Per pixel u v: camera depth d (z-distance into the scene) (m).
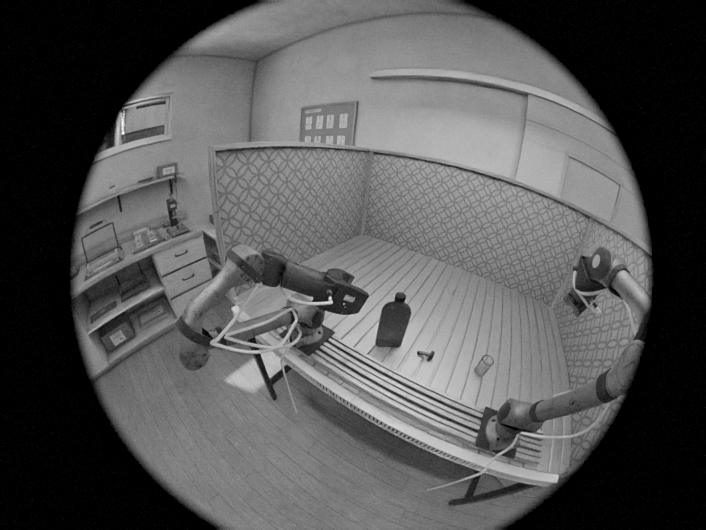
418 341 0.755
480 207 1.081
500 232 1.068
